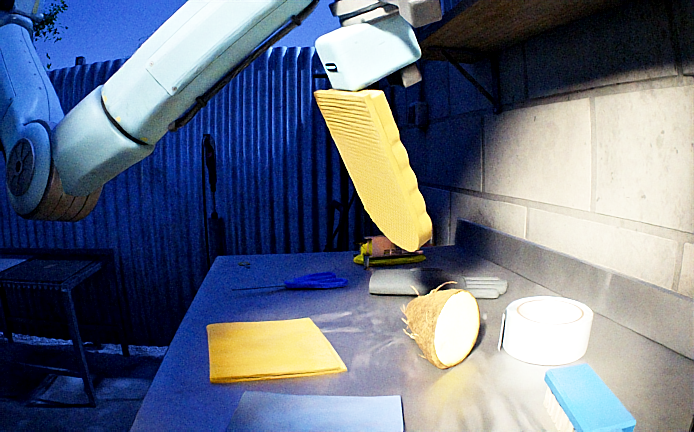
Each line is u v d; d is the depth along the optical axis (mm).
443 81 1177
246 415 322
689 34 333
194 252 2160
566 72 623
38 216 324
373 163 366
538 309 479
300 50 2128
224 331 502
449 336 419
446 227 1214
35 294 2011
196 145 2089
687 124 372
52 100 380
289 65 2131
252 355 439
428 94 1306
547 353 392
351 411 332
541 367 391
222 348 455
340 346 484
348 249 2295
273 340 483
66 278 1535
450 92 1137
